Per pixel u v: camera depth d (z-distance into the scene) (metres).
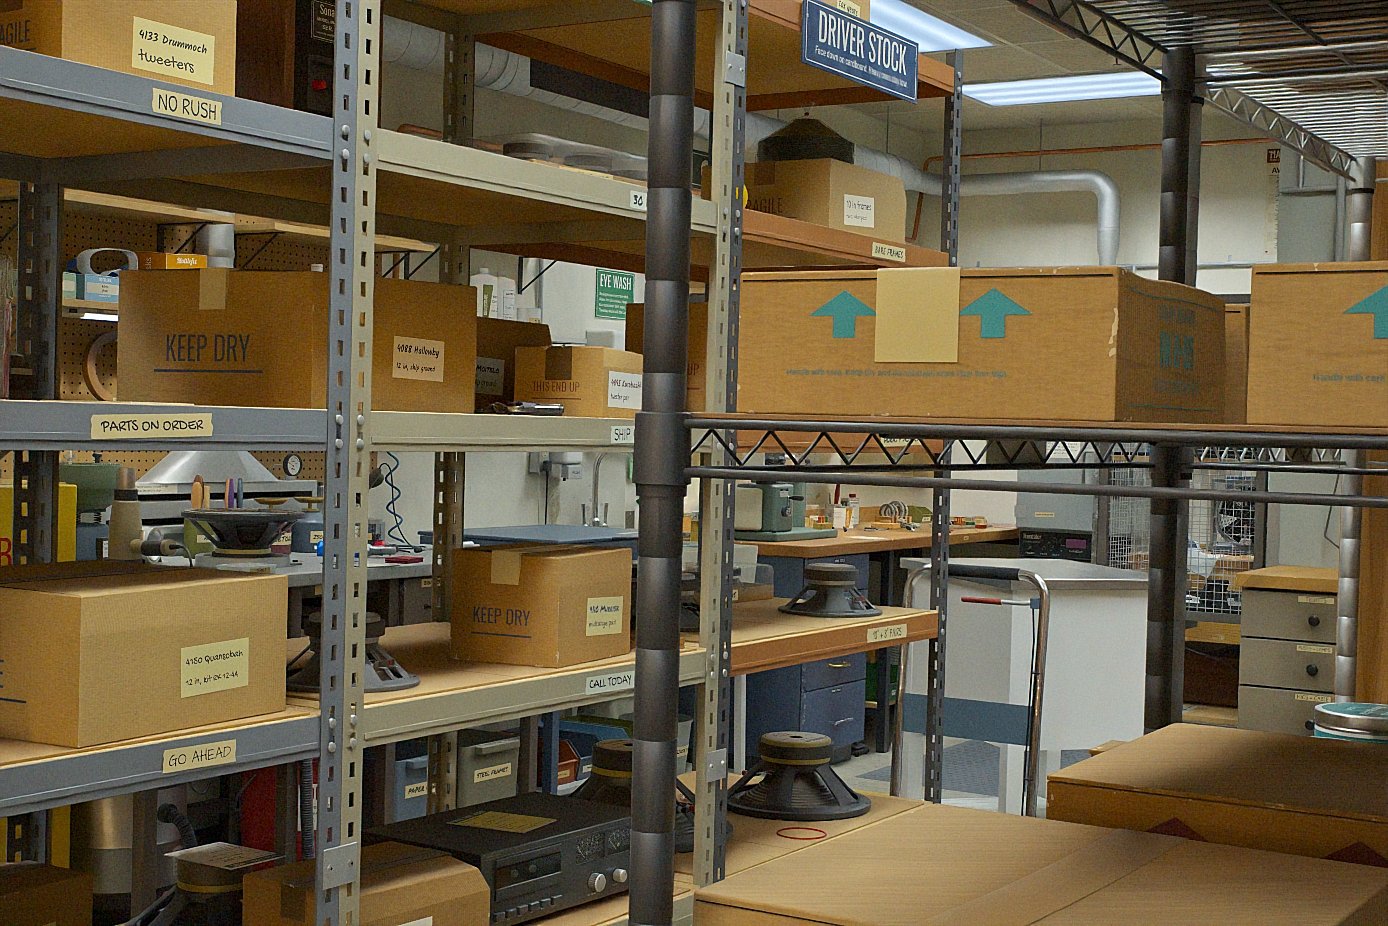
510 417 2.662
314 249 5.677
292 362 2.517
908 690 5.592
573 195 2.770
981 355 0.999
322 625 2.400
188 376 2.611
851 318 1.036
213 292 2.587
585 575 2.890
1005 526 8.791
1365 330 0.905
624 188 2.883
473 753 5.409
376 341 2.613
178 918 2.749
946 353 1.008
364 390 2.399
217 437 2.191
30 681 2.083
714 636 3.149
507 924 2.830
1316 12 1.640
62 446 2.005
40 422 1.980
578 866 2.966
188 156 2.519
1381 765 1.518
